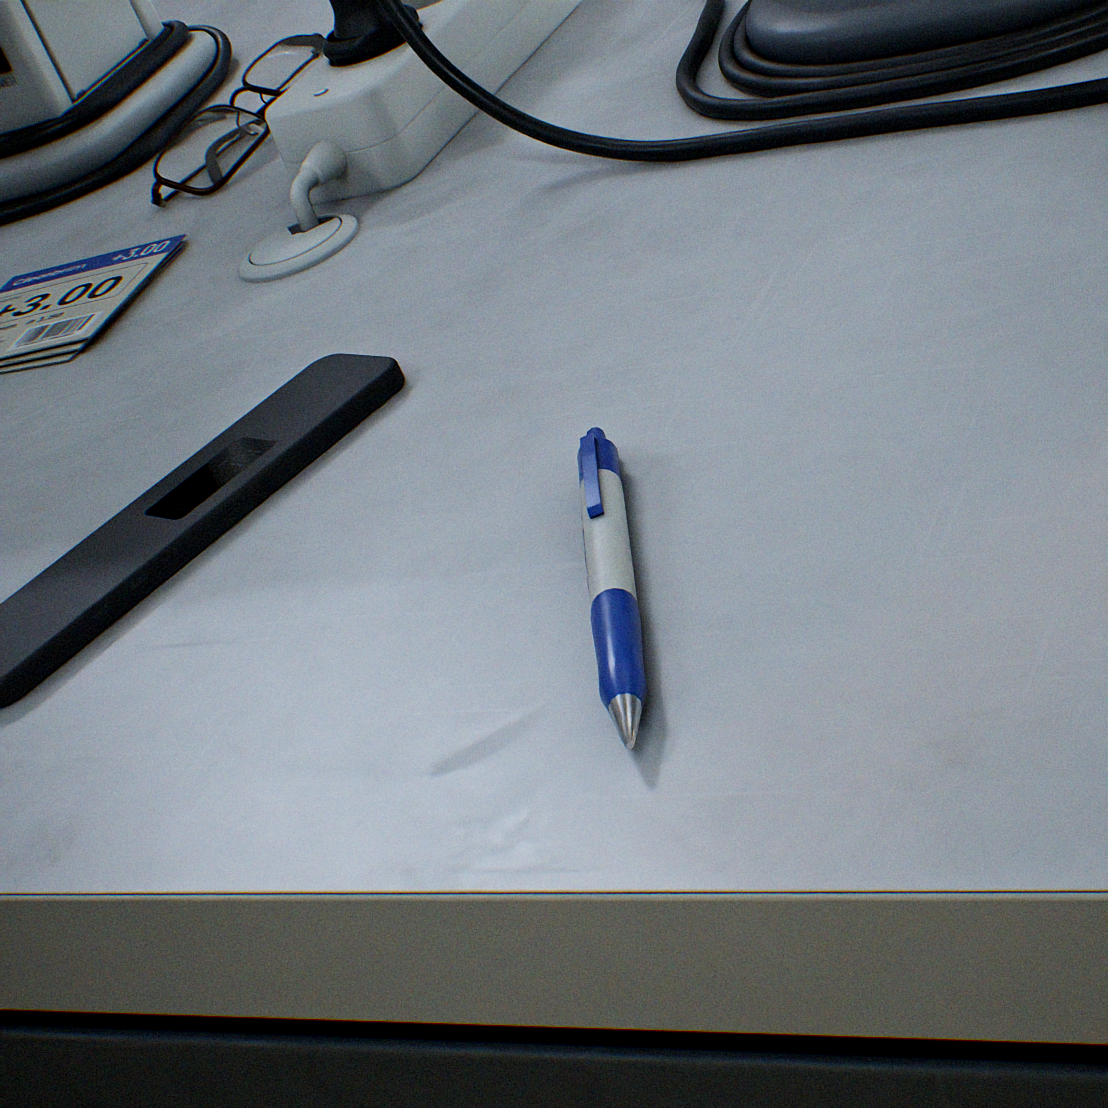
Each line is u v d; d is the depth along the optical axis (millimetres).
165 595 577
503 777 448
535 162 779
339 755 477
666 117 772
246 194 869
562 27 919
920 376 536
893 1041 414
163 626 562
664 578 495
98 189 953
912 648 437
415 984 439
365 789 462
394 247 753
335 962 444
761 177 689
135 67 1021
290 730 494
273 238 793
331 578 552
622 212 705
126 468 664
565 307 653
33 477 684
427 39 766
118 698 536
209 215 862
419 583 534
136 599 577
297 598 549
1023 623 431
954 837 383
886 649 440
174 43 1037
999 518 468
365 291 725
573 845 419
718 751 429
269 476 607
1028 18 703
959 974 380
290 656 524
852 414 531
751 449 534
